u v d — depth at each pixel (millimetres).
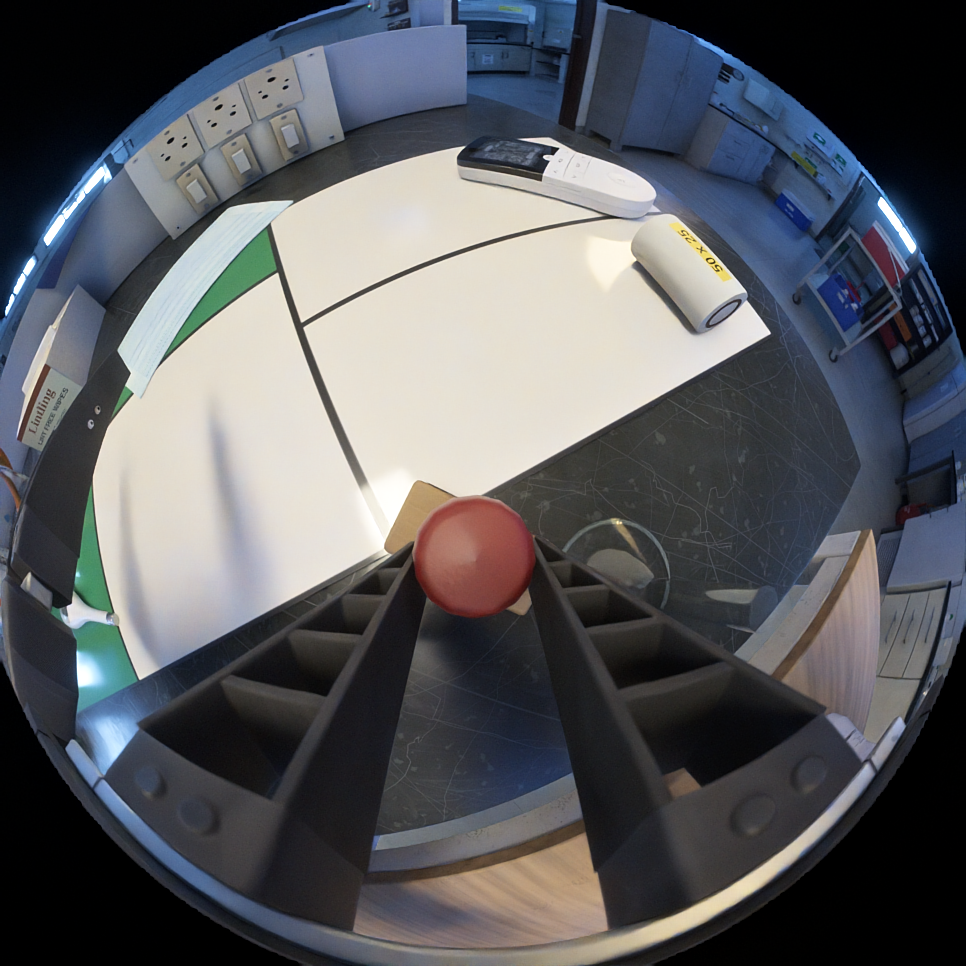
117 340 151
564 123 1411
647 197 140
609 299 145
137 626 113
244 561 122
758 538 128
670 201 172
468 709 116
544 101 1713
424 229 153
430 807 106
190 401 135
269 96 79
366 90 144
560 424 133
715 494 131
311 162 183
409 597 71
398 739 113
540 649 121
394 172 168
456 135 186
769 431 137
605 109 1095
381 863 131
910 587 429
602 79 801
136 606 115
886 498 1018
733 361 144
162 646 113
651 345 141
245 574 121
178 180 105
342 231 154
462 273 146
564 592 58
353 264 148
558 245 152
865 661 124
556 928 83
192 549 122
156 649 112
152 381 139
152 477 128
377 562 126
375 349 138
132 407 136
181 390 137
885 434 1106
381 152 180
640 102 862
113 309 161
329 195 164
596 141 1471
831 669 128
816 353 1161
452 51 109
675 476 132
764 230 1383
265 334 141
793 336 152
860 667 123
